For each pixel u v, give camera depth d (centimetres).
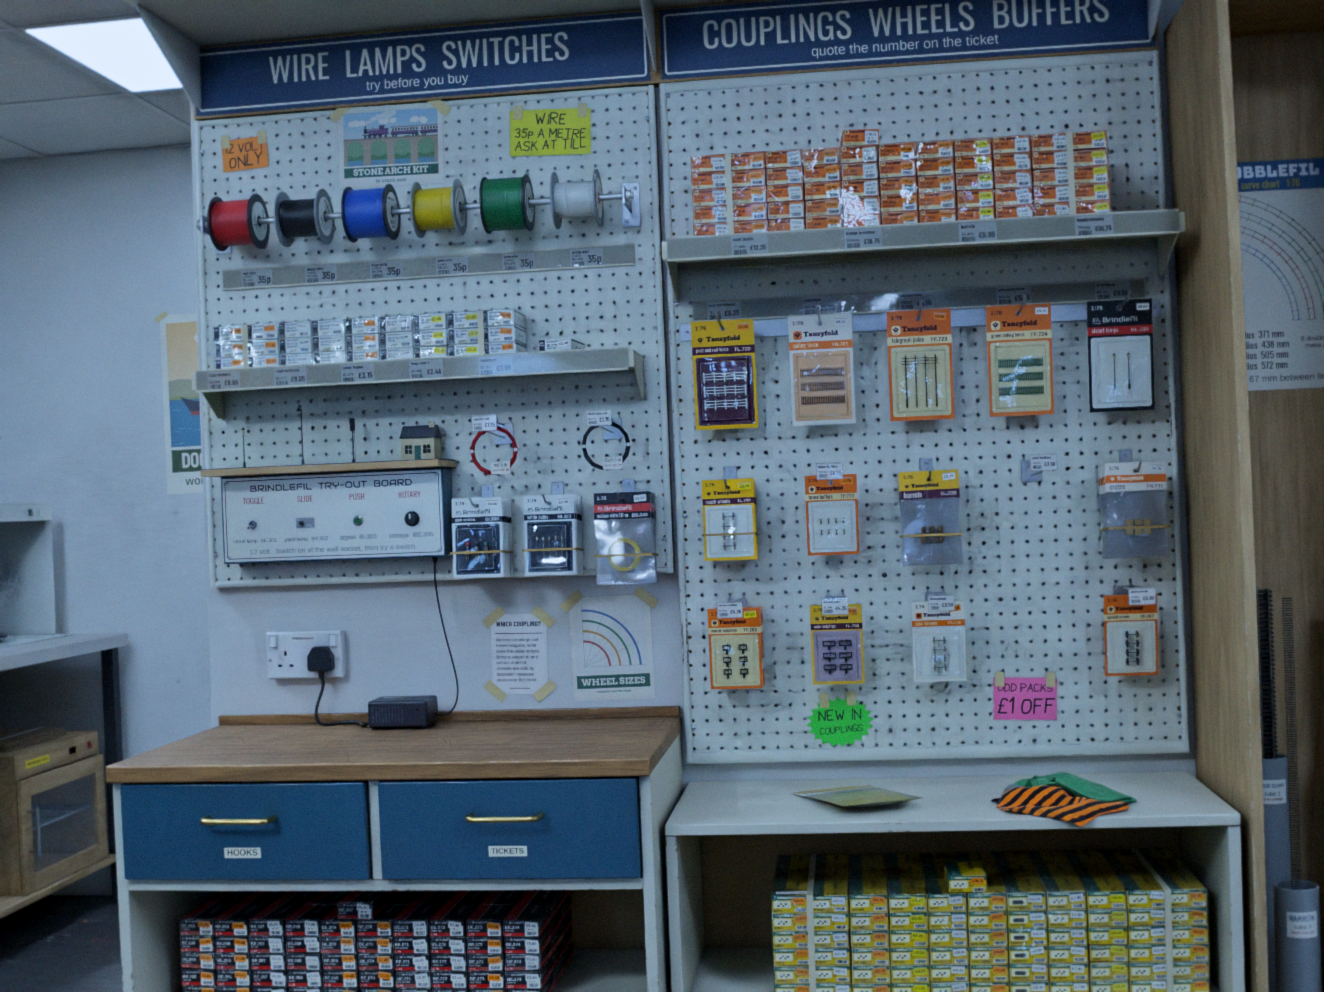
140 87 409.4
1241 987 222.8
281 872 231.8
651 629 269.8
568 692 271.7
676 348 266.7
